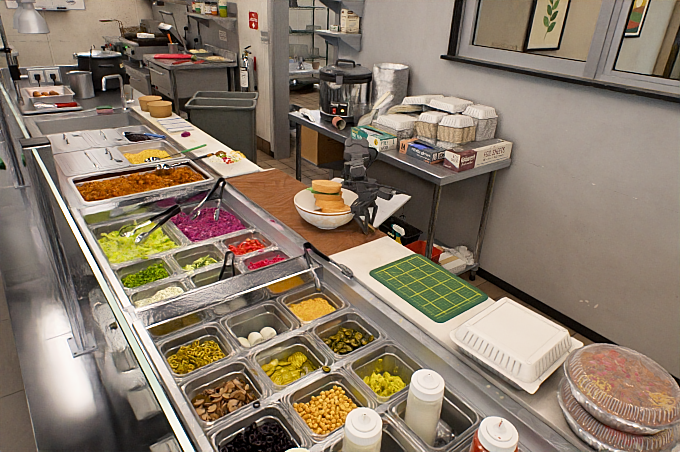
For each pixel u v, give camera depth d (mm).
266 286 1358
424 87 3158
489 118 2673
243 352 1186
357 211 1548
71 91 3119
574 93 2374
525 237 2811
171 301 1272
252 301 1348
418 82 3190
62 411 918
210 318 1278
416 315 1249
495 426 884
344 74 3057
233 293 1319
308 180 4577
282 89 4776
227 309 1303
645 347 2399
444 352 1147
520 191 2762
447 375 1126
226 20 4960
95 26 6720
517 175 2752
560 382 1057
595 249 2484
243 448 949
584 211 2481
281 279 1389
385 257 1512
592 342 2615
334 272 1443
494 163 2643
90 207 1758
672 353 2301
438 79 3046
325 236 1616
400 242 2922
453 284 1386
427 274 1428
